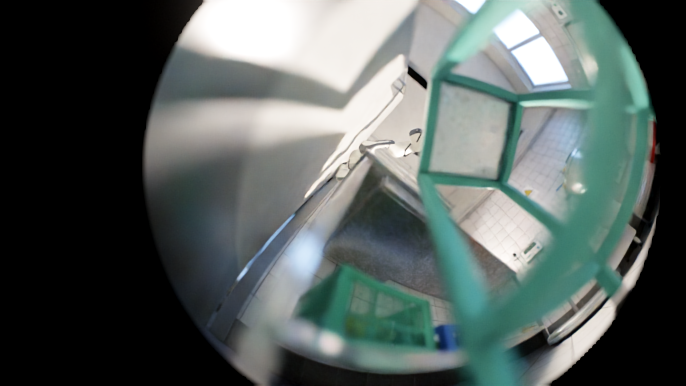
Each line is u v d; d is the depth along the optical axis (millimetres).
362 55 258
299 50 121
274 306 87
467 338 83
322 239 223
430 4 1949
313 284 586
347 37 172
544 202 1346
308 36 113
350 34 171
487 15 109
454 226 264
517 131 497
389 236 690
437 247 241
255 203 259
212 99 56
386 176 743
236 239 217
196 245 71
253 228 304
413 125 2830
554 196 1254
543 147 1788
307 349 68
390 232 683
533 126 2224
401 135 2882
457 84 470
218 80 52
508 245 1440
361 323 241
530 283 56
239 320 159
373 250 718
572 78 1054
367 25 179
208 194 96
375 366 86
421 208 708
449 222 276
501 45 1956
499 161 569
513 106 491
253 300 284
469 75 2531
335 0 91
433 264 937
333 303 209
